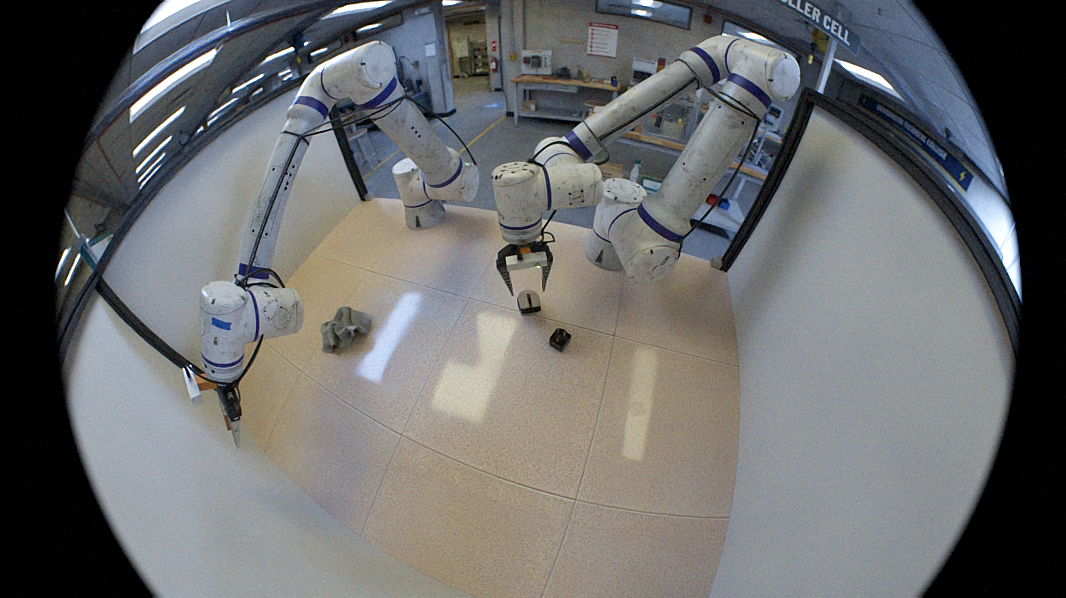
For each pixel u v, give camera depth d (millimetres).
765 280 694
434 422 674
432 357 787
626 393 725
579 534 510
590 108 3747
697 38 2452
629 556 465
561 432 666
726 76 424
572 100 4040
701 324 852
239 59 1111
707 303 904
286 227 894
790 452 391
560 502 560
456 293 926
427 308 890
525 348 808
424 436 649
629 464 610
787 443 413
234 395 297
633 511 536
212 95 1498
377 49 354
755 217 768
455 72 8192
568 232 1110
